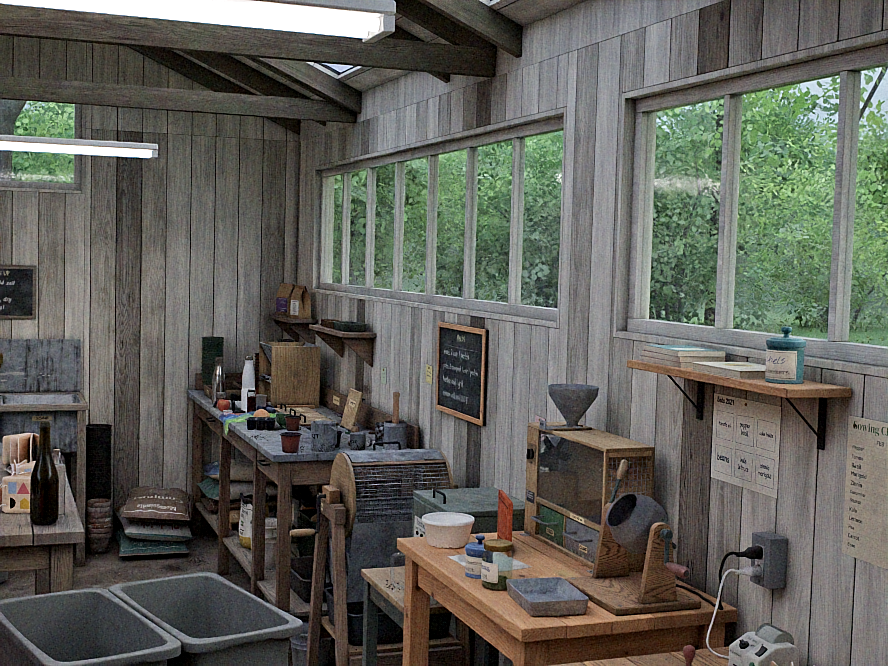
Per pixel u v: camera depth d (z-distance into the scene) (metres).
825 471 2.648
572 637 2.758
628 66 3.476
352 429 5.161
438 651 4.322
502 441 4.322
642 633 2.877
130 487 6.994
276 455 4.886
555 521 3.482
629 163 3.514
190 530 7.136
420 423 5.150
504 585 3.014
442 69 4.317
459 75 4.736
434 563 3.267
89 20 3.877
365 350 5.776
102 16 3.890
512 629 2.759
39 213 6.711
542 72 4.020
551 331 3.947
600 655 2.840
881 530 2.479
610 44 3.578
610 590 2.976
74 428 6.314
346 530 4.330
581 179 3.751
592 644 2.830
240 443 5.727
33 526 3.610
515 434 4.215
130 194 6.880
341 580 4.256
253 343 7.194
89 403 6.880
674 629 2.909
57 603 2.787
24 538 3.509
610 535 3.089
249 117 7.092
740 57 2.955
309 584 5.063
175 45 3.978
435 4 4.053
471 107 4.615
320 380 6.720
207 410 6.369
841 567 2.597
